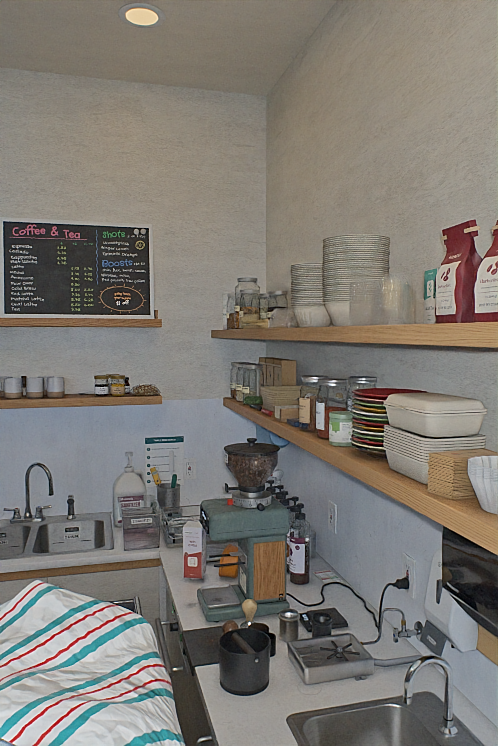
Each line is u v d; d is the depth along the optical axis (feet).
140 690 1.990
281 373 8.361
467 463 3.628
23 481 9.657
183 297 10.153
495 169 4.526
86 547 9.569
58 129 9.462
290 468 9.236
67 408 9.754
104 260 9.685
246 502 6.272
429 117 5.388
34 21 7.837
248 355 10.516
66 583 7.986
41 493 9.742
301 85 8.593
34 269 9.406
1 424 9.512
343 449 5.199
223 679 5.018
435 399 4.035
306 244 8.502
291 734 4.466
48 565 7.846
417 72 5.571
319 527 8.086
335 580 7.236
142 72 9.362
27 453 9.643
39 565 7.817
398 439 4.213
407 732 4.743
